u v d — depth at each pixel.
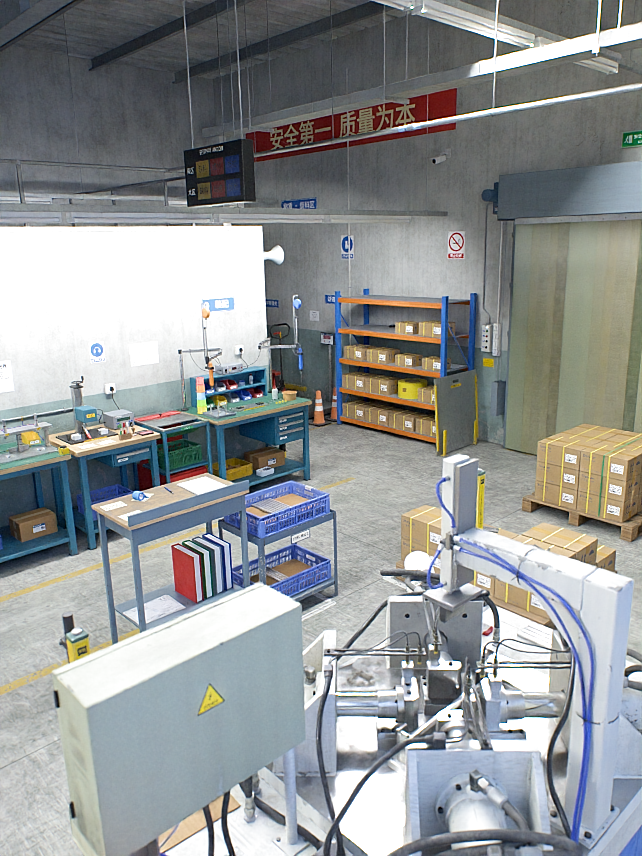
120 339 6.280
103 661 1.327
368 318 9.463
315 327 10.383
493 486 6.936
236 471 6.826
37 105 9.317
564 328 7.397
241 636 1.414
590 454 5.745
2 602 4.891
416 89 4.871
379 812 1.702
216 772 1.434
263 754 1.521
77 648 1.589
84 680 1.270
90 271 5.979
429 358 8.225
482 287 8.109
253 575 4.837
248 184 4.667
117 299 6.193
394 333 8.446
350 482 7.156
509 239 7.730
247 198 4.681
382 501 6.611
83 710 1.207
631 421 7.036
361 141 9.019
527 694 1.910
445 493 1.748
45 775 3.271
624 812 1.699
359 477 7.301
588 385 7.315
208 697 1.382
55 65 9.384
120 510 3.893
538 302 7.575
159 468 6.286
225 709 1.420
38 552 5.686
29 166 9.384
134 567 3.758
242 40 8.991
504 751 1.551
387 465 7.669
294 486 4.918
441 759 1.563
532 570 1.593
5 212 4.579
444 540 1.757
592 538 4.533
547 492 6.118
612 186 6.408
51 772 3.289
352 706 1.909
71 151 9.728
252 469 6.964
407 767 1.555
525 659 2.389
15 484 5.859
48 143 9.499
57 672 1.296
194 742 1.378
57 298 5.825
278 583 4.488
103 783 1.247
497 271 7.921
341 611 4.658
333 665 1.879
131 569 5.344
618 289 6.915
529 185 7.007
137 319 6.360
